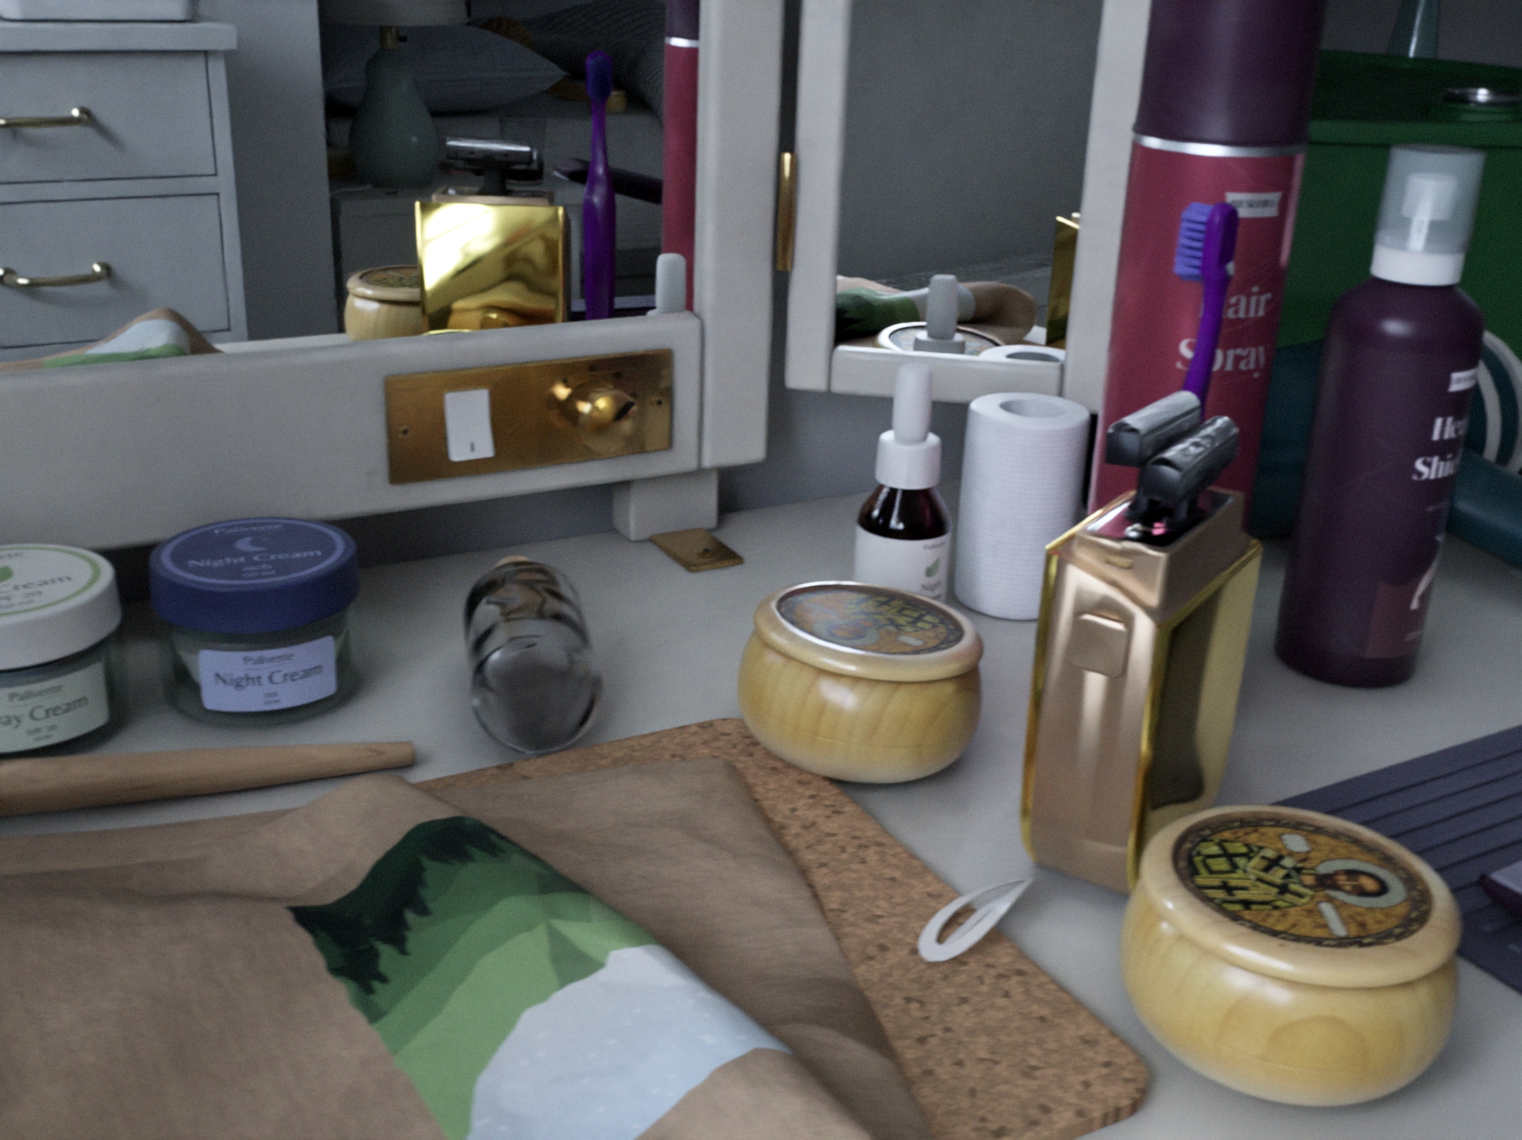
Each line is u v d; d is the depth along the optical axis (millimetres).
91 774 462
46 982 365
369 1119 330
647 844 442
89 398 534
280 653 509
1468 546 706
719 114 603
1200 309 503
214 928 382
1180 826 399
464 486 606
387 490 593
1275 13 472
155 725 519
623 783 475
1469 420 690
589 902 383
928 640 495
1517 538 636
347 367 570
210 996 361
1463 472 658
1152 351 514
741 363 643
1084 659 417
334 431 576
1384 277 536
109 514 550
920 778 504
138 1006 358
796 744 483
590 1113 328
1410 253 527
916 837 472
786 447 742
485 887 385
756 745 511
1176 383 513
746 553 670
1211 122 484
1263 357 515
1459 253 528
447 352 585
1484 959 423
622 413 601
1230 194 490
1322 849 394
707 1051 332
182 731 516
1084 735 424
